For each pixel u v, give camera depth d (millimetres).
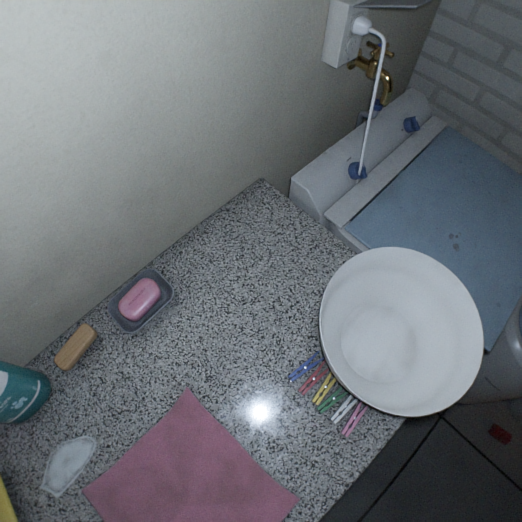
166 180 538
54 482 463
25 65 264
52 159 356
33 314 499
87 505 450
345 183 737
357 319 594
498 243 669
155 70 378
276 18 450
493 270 638
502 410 1252
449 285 520
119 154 429
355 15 506
